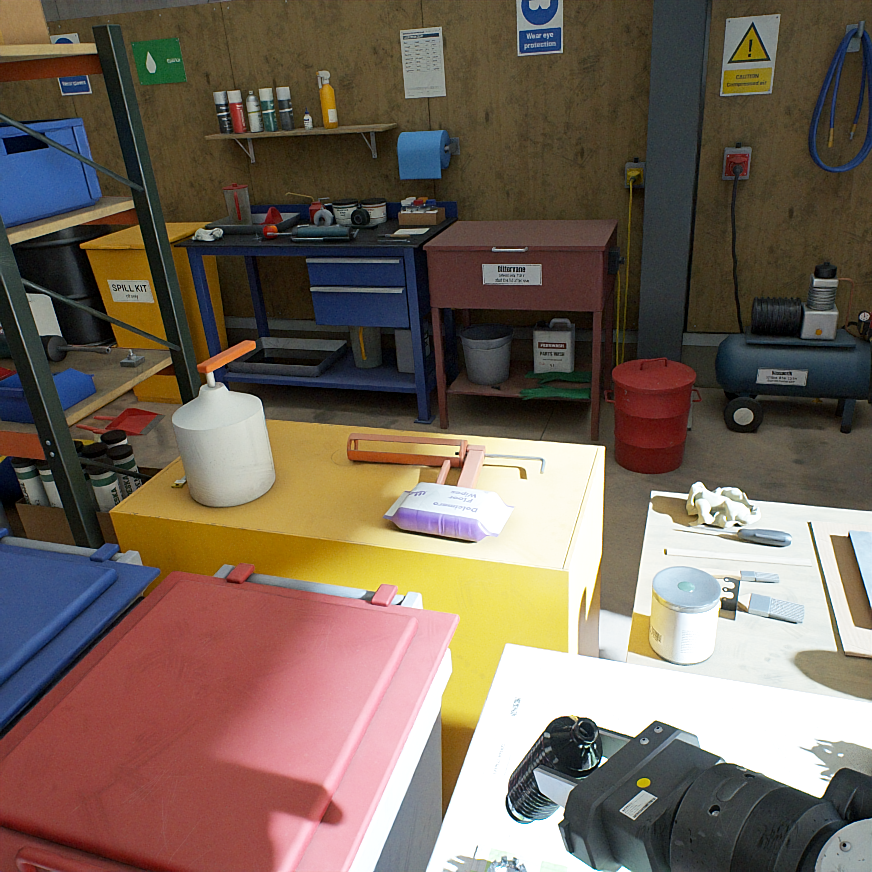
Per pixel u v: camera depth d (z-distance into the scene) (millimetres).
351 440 1586
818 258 3534
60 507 1744
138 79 4184
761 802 434
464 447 1525
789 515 1707
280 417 4054
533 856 902
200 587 1221
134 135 1584
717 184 3527
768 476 3162
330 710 969
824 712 1059
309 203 4197
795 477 3140
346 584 1388
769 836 414
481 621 1327
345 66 3809
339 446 1679
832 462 3225
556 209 3801
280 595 1190
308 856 818
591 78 3493
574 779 546
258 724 957
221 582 1269
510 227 3591
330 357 4132
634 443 3211
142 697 1013
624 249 3786
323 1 3705
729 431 3543
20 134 1424
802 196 3441
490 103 3676
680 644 1303
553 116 3614
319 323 3808
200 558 1478
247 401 1470
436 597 1334
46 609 1199
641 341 3514
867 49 3044
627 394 3134
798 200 3453
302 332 4610
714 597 1279
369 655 1053
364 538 1348
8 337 1368
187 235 4069
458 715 1450
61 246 4141
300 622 1126
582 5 3375
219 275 4585
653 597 1320
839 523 1659
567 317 4031
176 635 1120
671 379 3087
